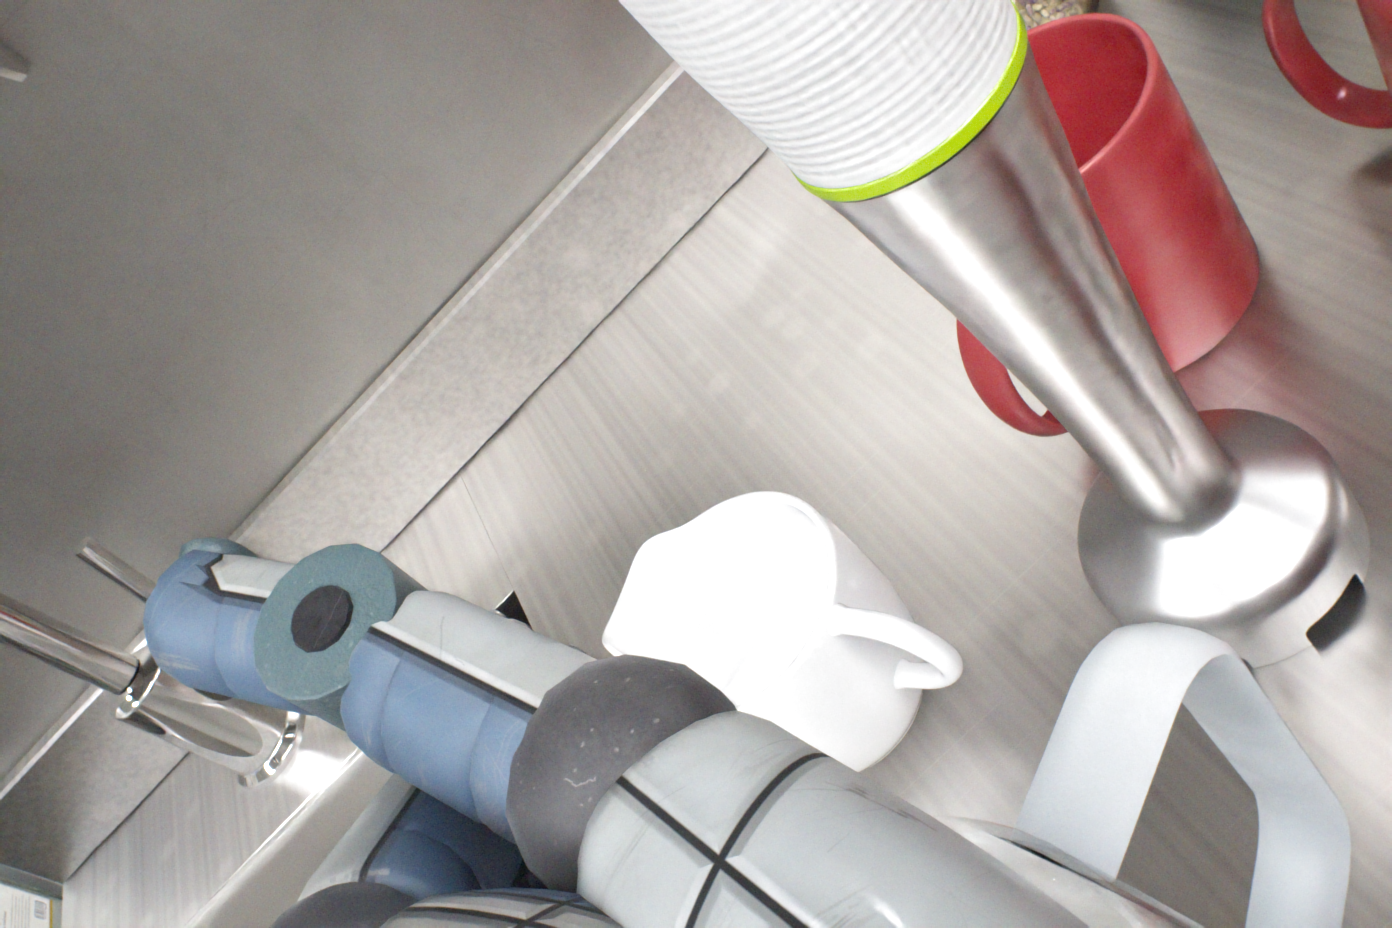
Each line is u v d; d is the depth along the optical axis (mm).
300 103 562
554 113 608
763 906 80
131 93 534
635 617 415
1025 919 80
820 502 484
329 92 564
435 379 642
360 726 113
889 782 396
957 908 79
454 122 592
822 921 78
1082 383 281
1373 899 293
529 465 635
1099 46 388
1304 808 253
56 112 527
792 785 89
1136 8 517
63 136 533
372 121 578
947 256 245
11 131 524
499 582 597
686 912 82
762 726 98
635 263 651
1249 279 399
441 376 643
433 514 672
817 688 355
